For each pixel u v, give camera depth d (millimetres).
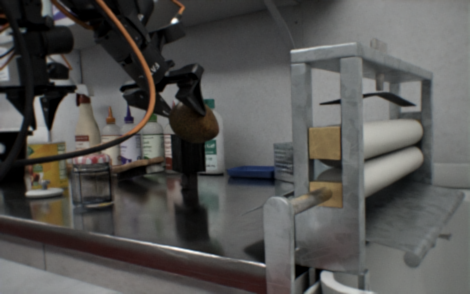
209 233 496
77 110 1529
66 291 402
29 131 1112
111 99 1417
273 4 896
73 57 1516
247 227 516
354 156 387
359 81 384
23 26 865
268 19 1054
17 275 451
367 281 399
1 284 427
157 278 498
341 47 385
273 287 333
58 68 913
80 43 1376
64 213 646
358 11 926
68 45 893
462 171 820
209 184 885
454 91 832
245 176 966
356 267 395
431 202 574
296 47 1012
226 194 755
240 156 1137
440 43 839
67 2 539
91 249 525
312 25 989
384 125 525
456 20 820
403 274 629
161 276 494
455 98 832
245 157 1128
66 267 604
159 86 654
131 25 600
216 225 533
